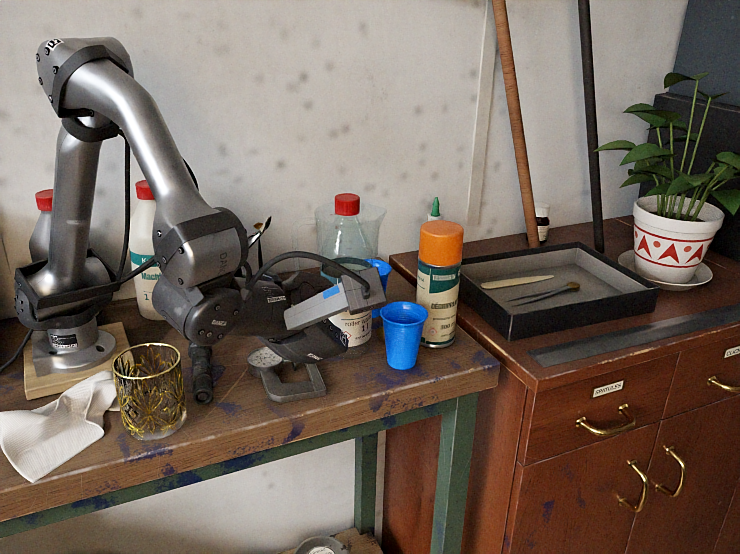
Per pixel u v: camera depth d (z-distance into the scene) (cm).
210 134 109.1
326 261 61.8
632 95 145.0
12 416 75.9
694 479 127.1
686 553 139.4
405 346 91.8
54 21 93.1
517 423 100.9
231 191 114.8
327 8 108.7
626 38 137.8
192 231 57.8
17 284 85.0
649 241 118.6
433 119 126.1
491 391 106.4
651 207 126.5
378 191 127.5
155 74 101.7
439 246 92.2
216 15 101.9
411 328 90.2
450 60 122.4
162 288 64.0
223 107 108.2
